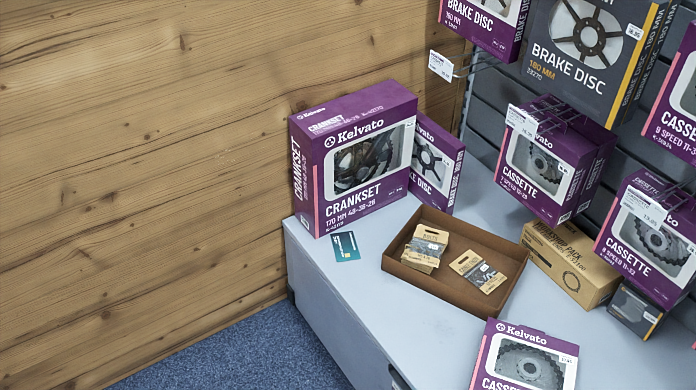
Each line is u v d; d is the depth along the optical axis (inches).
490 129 56.24
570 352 40.85
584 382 41.43
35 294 42.49
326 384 54.75
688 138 31.62
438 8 48.32
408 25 47.57
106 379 53.45
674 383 41.38
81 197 39.84
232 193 47.72
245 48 40.17
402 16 46.60
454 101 57.17
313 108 46.39
